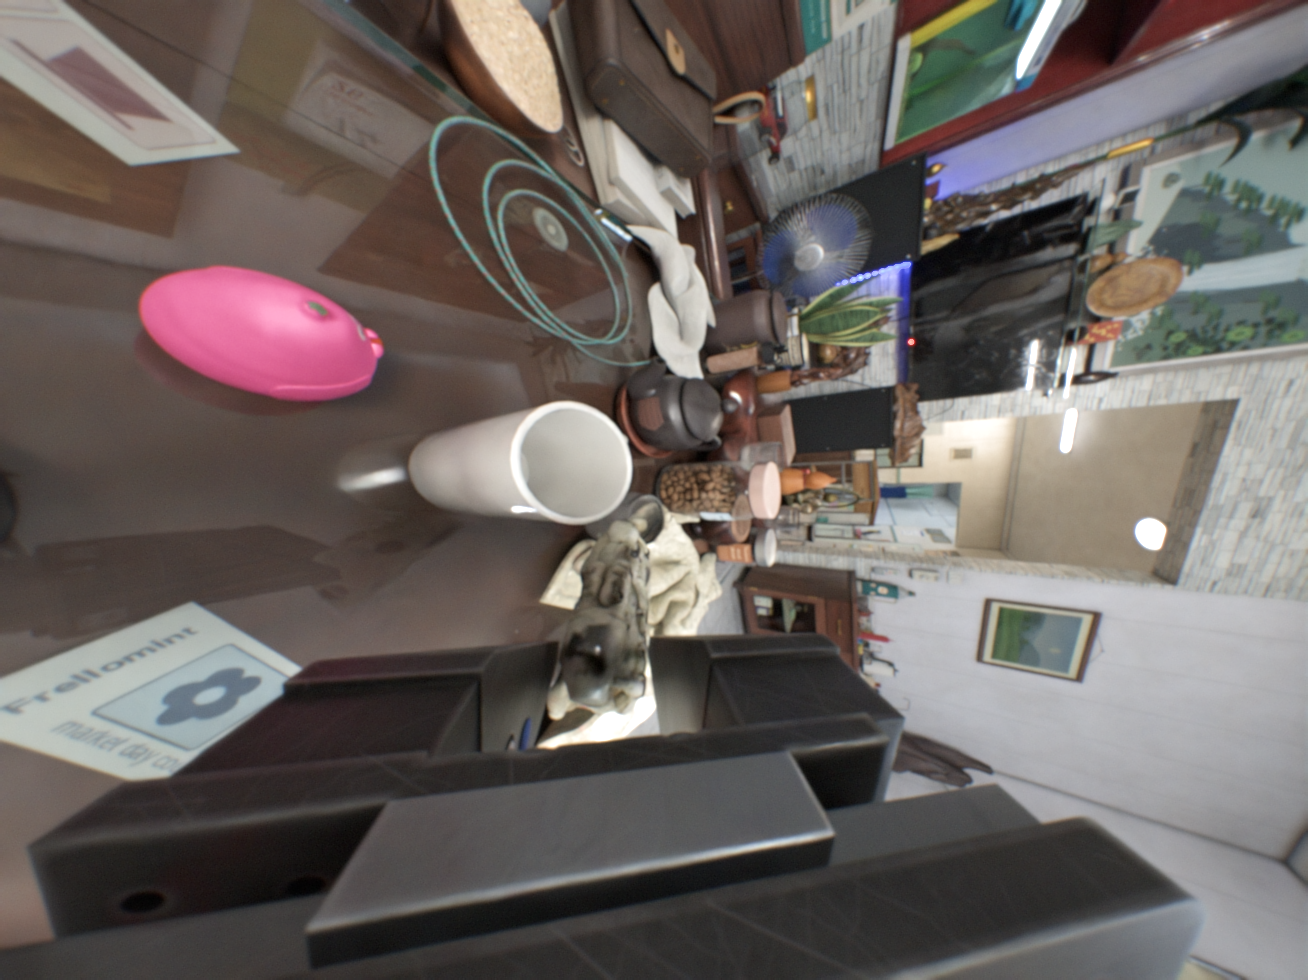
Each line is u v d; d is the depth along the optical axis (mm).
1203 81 1032
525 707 78
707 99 580
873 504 2788
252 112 148
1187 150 1159
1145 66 946
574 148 531
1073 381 1440
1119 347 1400
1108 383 1460
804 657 58
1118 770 2005
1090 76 965
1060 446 4020
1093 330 1393
